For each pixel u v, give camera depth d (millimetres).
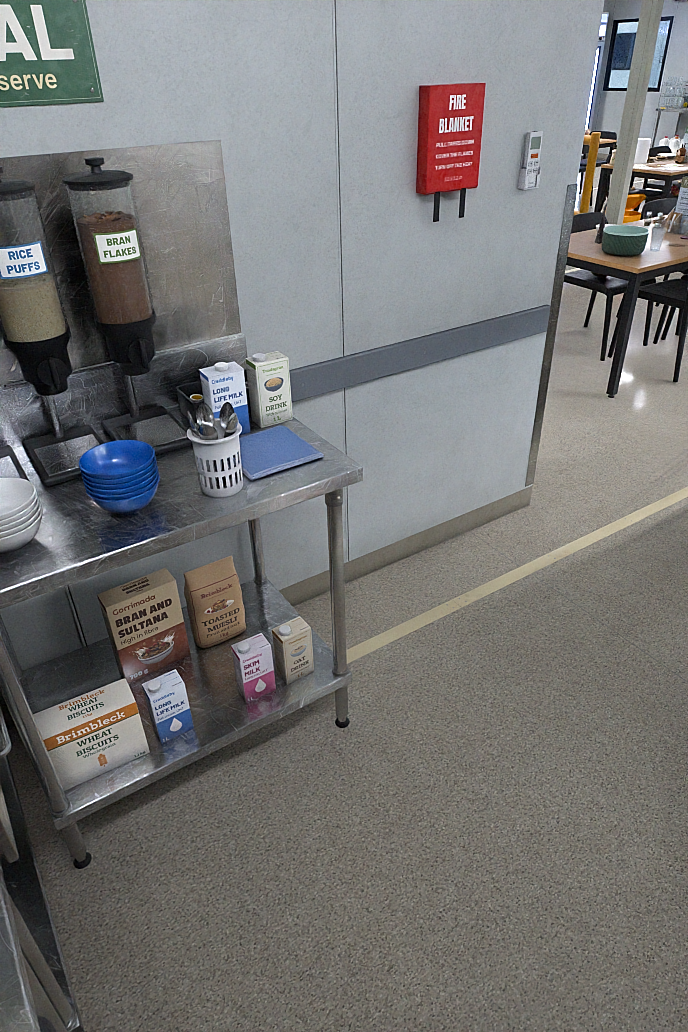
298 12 1638
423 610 2516
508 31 1963
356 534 2566
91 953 1571
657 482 3221
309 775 1948
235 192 1750
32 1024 681
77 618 2070
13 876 1500
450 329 2343
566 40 2082
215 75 1603
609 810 1835
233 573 2013
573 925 1596
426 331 2303
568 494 3153
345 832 1801
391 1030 1432
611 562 2725
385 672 2267
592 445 3540
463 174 2042
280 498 1500
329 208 1911
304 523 2398
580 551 2790
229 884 1695
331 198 1900
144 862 1747
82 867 1734
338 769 1962
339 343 2134
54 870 1735
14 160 1464
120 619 1844
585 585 2612
